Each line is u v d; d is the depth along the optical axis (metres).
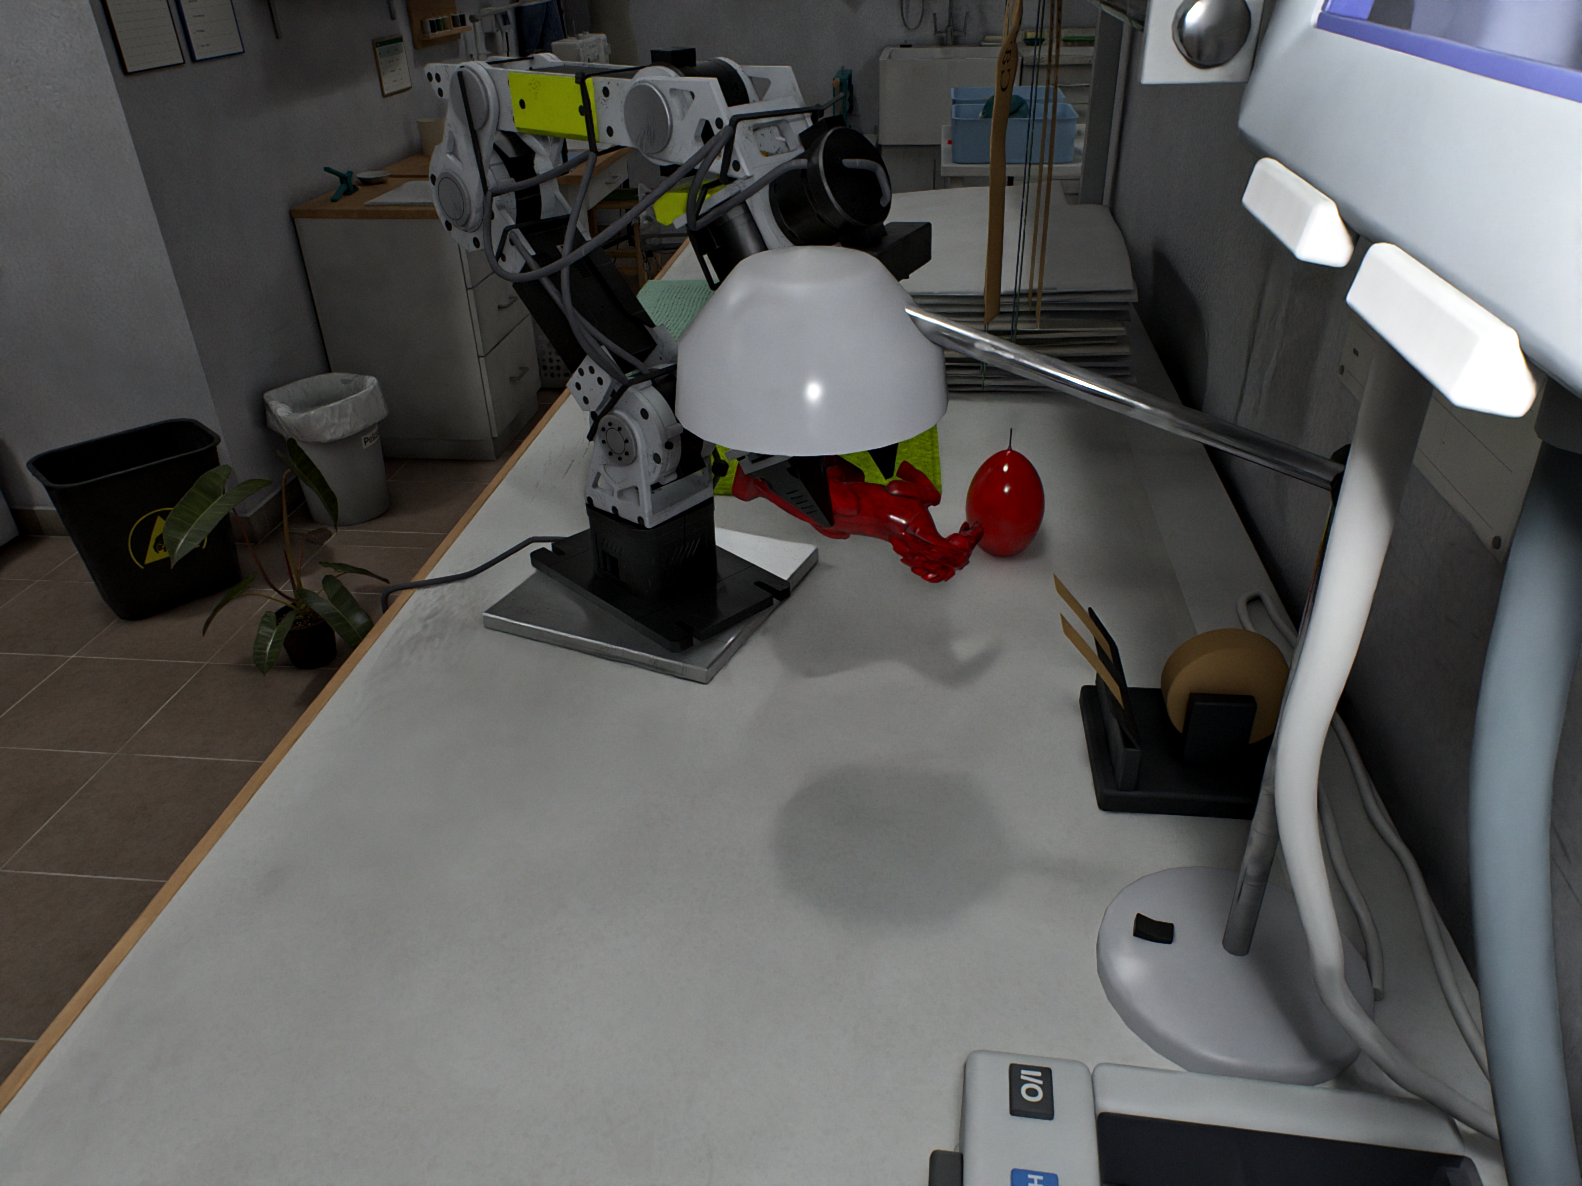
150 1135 0.547
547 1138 0.540
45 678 2.494
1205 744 0.726
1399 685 0.760
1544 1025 0.134
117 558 2.596
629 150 3.999
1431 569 0.720
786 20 5.278
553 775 0.771
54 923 1.871
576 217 0.735
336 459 2.994
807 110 0.706
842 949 0.635
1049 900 0.663
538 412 3.809
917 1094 0.555
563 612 0.927
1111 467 1.183
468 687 0.864
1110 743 0.742
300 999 0.614
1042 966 0.621
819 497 0.750
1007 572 0.998
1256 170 0.155
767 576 0.951
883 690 0.848
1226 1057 0.551
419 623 0.946
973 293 1.317
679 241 2.711
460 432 3.426
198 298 2.756
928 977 0.617
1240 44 0.316
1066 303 1.317
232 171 2.872
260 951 0.644
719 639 0.887
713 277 1.863
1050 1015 0.594
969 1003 0.601
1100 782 0.724
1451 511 0.696
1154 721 0.776
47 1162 0.537
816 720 0.818
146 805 2.119
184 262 2.700
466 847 0.713
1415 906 0.653
